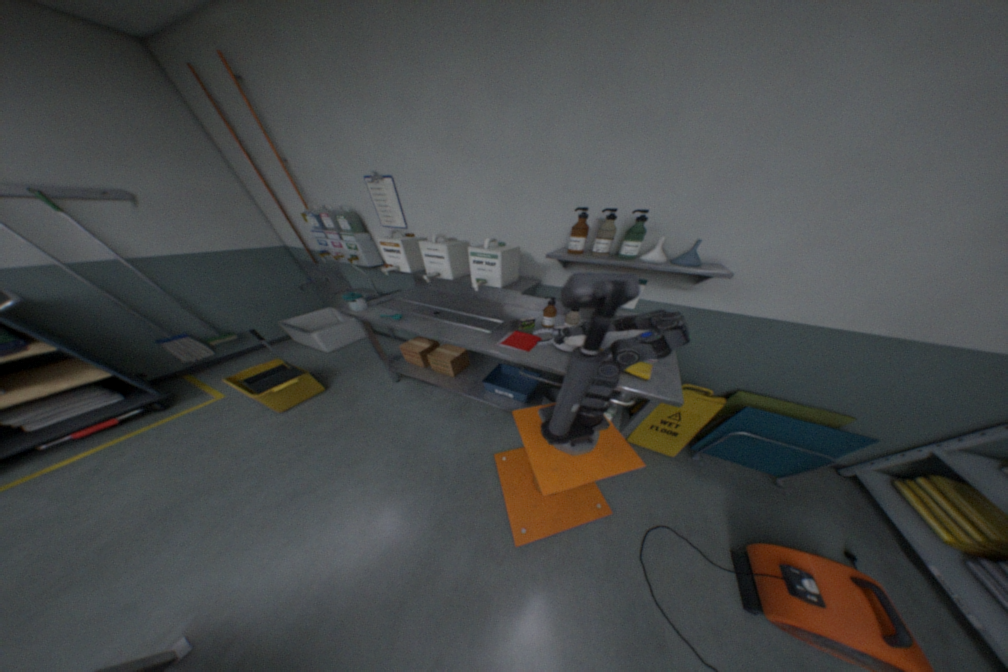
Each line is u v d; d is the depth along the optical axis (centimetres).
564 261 112.3
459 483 120.5
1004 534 87.1
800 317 93.6
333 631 77.4
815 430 103.6
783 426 108.4
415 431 147.2
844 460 130.2
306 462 127.1
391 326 120.1
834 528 109.2
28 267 123.4
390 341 242.5
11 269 120.2
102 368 125.7
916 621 84.4
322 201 154.9
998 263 66.4
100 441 133.2
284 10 92.8
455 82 86.9
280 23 96.3
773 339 103.0
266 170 156.1
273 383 144.8
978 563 92.0
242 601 82.4
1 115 107.0
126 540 95.7
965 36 49.1
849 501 120.1
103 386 151.9
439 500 113.2
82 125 121.9
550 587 88.5
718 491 122.0
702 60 63.3
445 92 90.0
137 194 141.6
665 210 87.8
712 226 85.5
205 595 83.3
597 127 80.0
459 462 130.4
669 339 44.3
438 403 168.8
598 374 50.4
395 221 141.2
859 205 69.2
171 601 81.8
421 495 114.8
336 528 101.9
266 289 209.2
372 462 128.5
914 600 89.2
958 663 76.6
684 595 88.0
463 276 129.3
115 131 129.5
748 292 94.9
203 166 157.7
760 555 85.1
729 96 65.4
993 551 89.7
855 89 57.6
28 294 125.8
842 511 115.8
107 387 145.5
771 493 122.1
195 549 94.1
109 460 123.9
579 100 77.4
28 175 115.8
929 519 102.8
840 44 54.7
